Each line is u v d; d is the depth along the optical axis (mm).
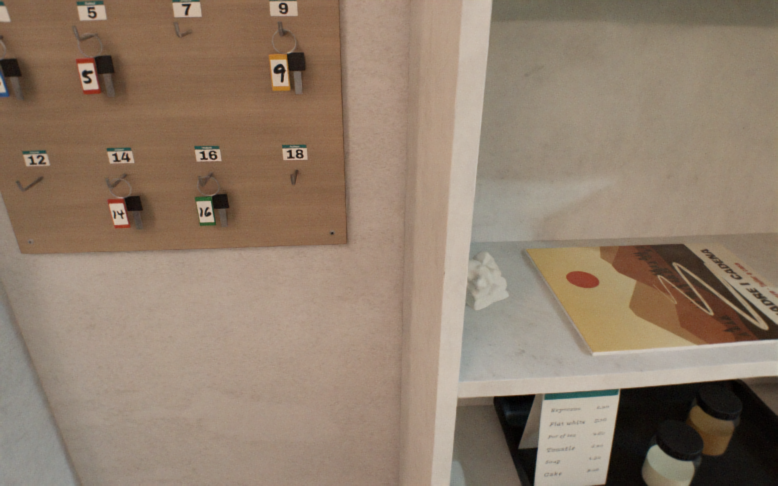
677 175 702
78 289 727
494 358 507
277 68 578
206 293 746
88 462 878
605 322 553
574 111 651
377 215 713
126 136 623
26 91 589
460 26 337
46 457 800
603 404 681
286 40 590
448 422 494
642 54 625
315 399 852
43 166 630
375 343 811
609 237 737
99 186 648
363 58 620
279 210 682
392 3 596
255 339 789
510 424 819
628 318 559
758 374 508
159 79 597
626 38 615
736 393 849
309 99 621
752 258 687
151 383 811
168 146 633
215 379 817
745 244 723
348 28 604
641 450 771
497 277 584
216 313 763
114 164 637
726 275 638
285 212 684
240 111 621
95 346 772
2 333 708
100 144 625
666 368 495
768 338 526
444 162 403
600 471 712
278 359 810
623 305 581
